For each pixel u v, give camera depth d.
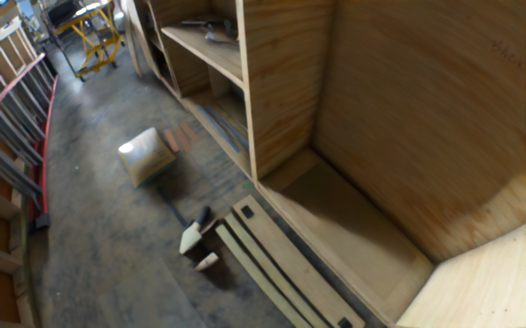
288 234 0.816
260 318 0.634
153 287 0.684
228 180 0.963
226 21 0.696
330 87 0.591
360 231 0.636
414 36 0.315
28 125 1.012
